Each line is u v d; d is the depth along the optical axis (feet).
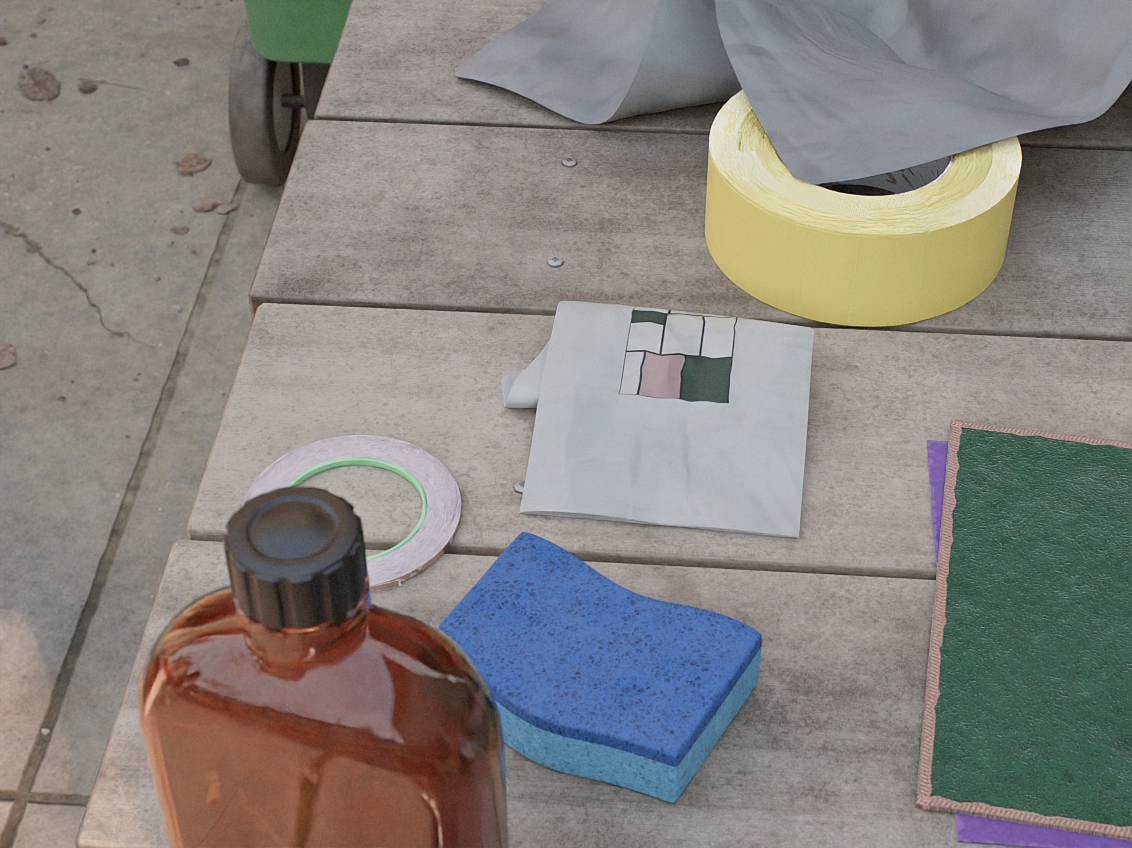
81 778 5.425
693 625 2.180
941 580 2.337
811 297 2.709
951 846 2.059
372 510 2.453
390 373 2.655
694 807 2.100
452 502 2.448
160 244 7.324
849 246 2.634
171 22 8.572
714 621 2.185
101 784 2.131
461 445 2.543
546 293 2.787
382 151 3.067
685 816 2.091
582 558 2.406
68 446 6.470
